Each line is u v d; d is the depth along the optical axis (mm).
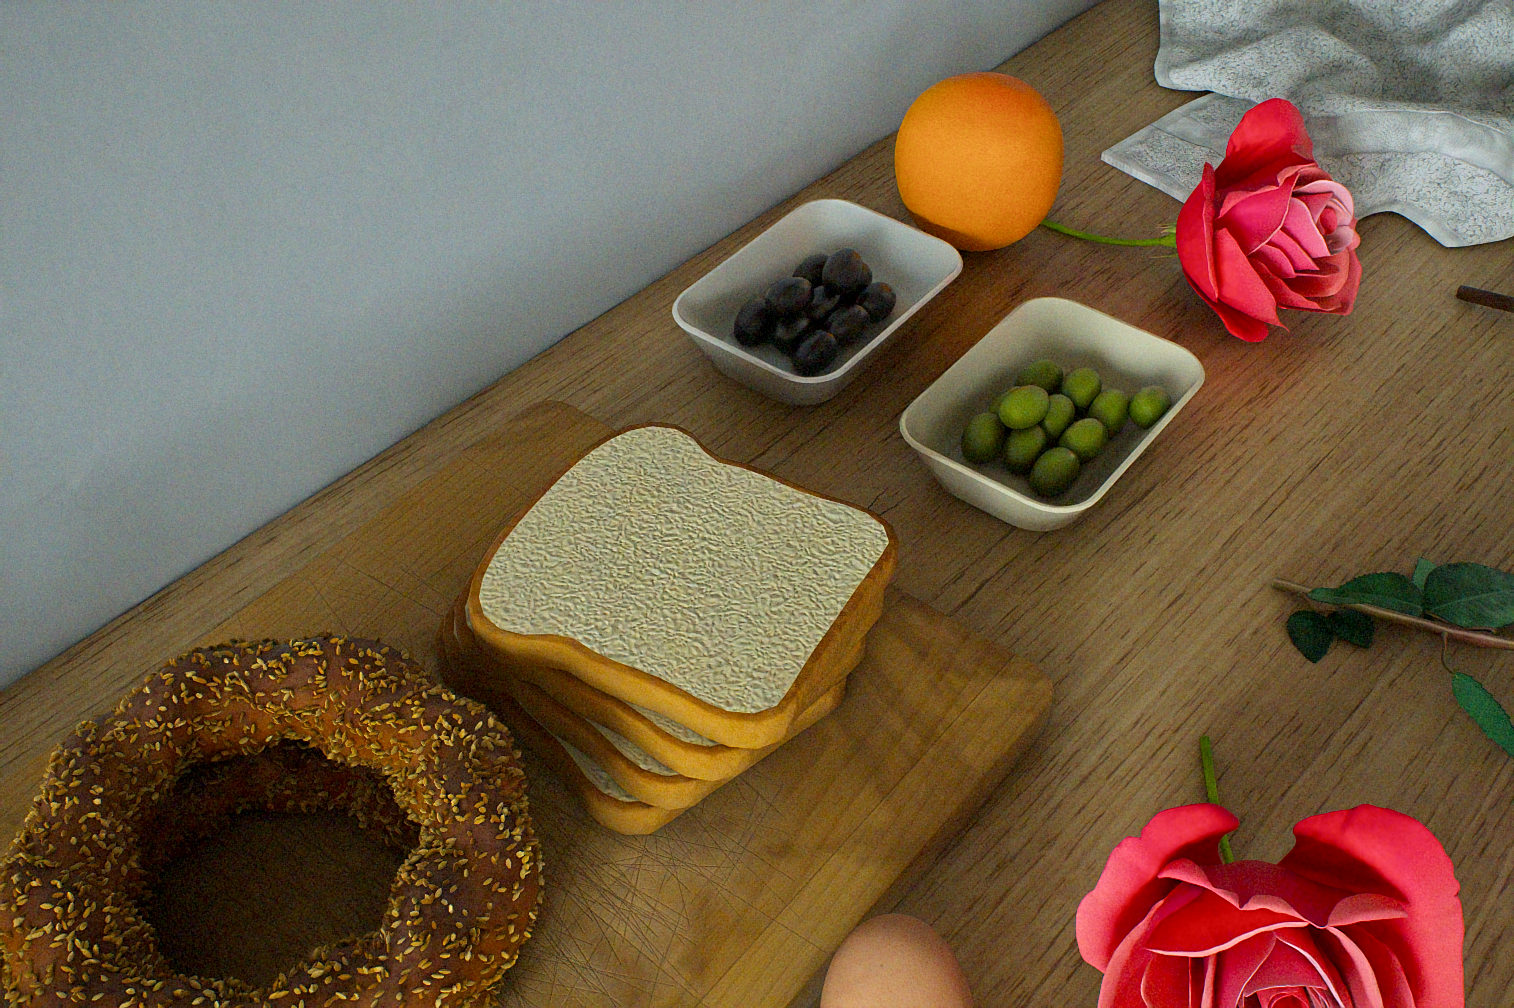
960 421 659
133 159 514
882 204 794
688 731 487
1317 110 774
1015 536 629
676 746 483
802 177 805
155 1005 402
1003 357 678
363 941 420
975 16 858
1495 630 572
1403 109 759
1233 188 707
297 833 505
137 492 578
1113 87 878
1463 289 737
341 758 477
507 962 431
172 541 601
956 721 540
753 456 661
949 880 517
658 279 754
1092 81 882
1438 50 829
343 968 411
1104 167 820
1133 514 639
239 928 481
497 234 657
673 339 715
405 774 464
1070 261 761
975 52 875
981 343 667
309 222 580
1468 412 686
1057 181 735
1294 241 682
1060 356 692
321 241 588
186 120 522
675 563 519
